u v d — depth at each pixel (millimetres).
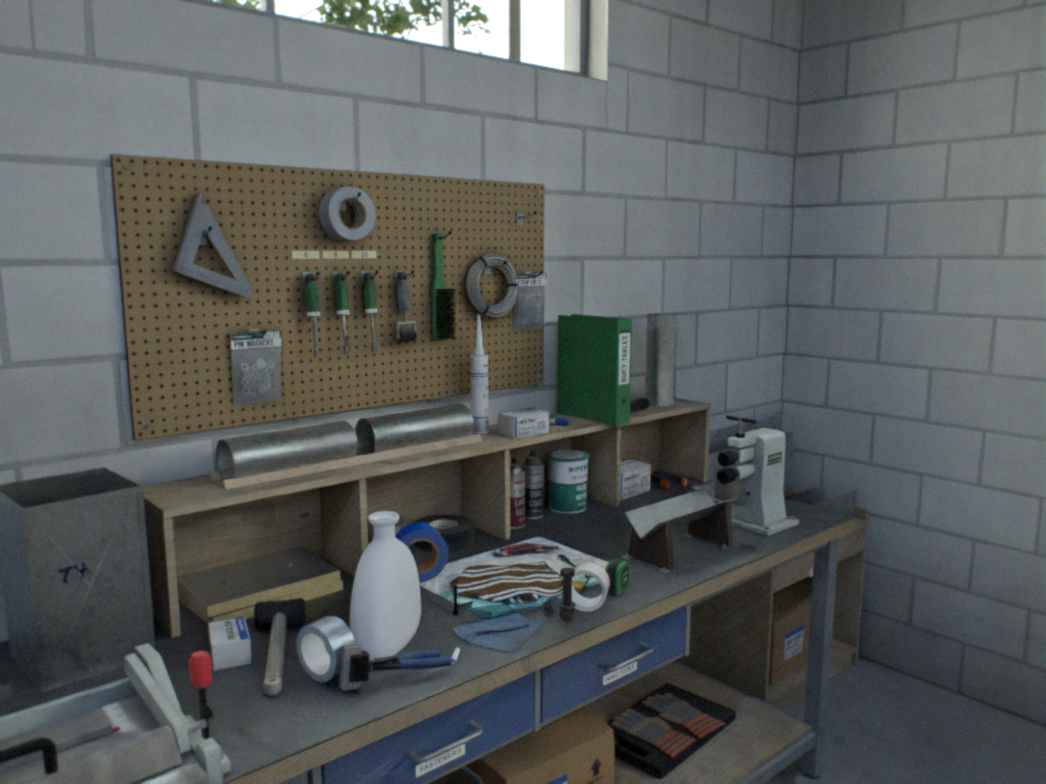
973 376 2939
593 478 2609
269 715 1410
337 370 2104
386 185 2130
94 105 1686
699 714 2553
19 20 1585
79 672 1525
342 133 2050
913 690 3126
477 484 2331
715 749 2453
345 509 2003
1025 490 2854
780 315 3437
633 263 2808
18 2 1580
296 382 2035
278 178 1940
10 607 1573
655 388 2732
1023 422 2835
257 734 1355
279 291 1977
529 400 2574
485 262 2326
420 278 2233
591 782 2142
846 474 3344
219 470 1865
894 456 3187
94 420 1761
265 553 2019
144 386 1802
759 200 3237
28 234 1638
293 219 1977
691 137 2923
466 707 1571
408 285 2170
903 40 2991
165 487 1804
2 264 1617
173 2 1759
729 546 2201
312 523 2092
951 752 2739
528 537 2286
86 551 1509
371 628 1574
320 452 1923
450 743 1509
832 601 2514
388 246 2156
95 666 1544
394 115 2140
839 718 2939
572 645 1706
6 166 1600
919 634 3191
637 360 2883
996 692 3000
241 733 1358
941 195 2954
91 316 1731
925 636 3174
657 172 2827
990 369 2896
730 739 2503
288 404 2028
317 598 1885
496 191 2365
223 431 1948
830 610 2513
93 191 1704
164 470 1870
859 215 3185
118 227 1728
